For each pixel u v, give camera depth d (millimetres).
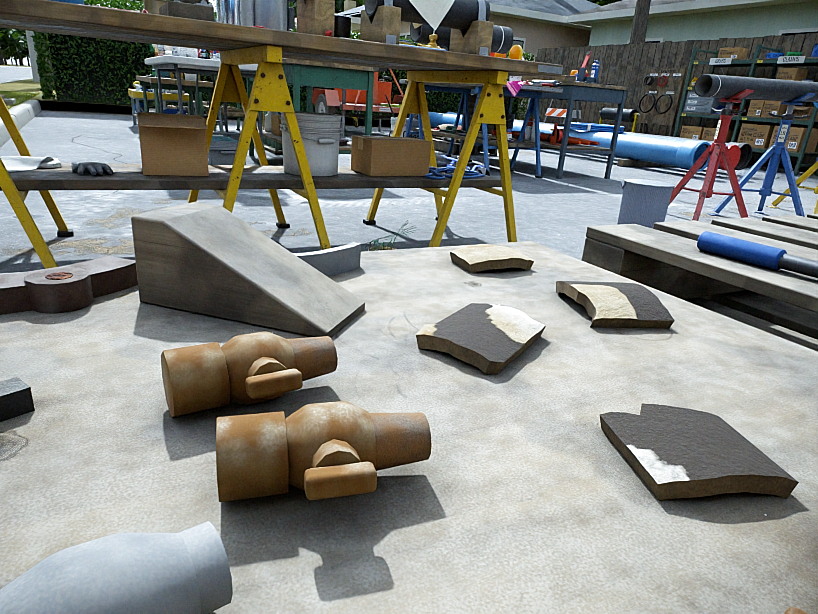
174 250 512
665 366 495
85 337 466
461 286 665
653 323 576
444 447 356
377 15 1997
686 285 1049
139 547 204
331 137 2254
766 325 1017
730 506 322
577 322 581
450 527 290
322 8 1879
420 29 2677
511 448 360
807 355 542
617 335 555
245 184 2070
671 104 9085
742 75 8610
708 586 266
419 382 434
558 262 800
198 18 1707
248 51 1981
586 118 11397
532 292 664
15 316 495
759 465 334
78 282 513
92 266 562
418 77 2725
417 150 2465
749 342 563
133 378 409
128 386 398
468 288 660
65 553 198
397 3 2010
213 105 2392
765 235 1069
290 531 279
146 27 1603
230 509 291
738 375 489
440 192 2407
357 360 462
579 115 11040
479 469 337
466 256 734
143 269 530
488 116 2287
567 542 286
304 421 292
